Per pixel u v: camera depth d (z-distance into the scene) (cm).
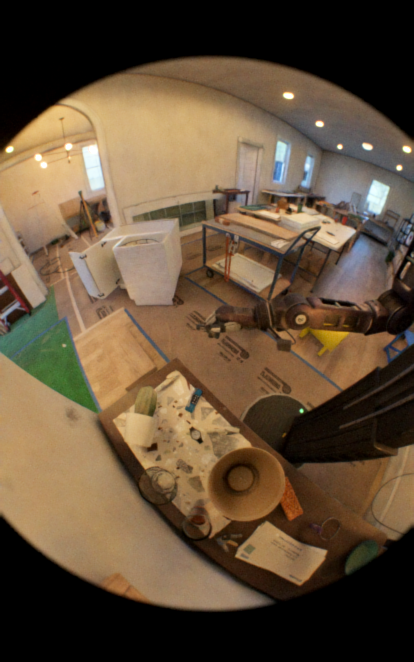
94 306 189.8
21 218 260.0
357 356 150.2
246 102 175.7
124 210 226.0
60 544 6.1
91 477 22.3
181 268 239.1
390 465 76.4
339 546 18.5
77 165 283.1
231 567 19.3
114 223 233.7
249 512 25.1
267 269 199.8
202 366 144.4
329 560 16.2
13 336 156.4
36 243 339.8
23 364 132.6
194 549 23.6
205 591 10.4
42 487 11.0
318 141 343.5
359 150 265.3
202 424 44.3
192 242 299.5
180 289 207.9
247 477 34.2
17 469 9.4
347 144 263.7
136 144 160.6
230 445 40.8
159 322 174.0
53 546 5.2
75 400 117.8
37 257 329.1
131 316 179.0
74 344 153.5
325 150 422.5
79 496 15.7
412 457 61.1
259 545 22.9
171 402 48.0
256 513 24.0
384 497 57.2
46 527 6.7
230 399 127.0
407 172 205.8
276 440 86.7
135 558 11.7
